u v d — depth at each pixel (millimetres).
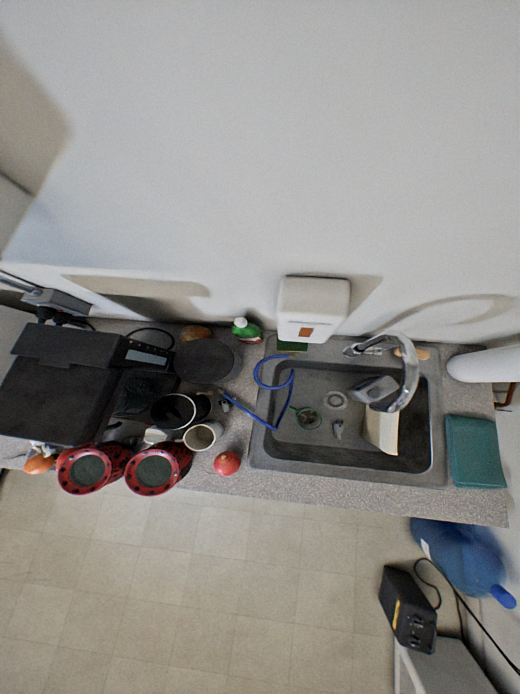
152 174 211
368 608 1233
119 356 439
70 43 130
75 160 203
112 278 457
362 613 1228
